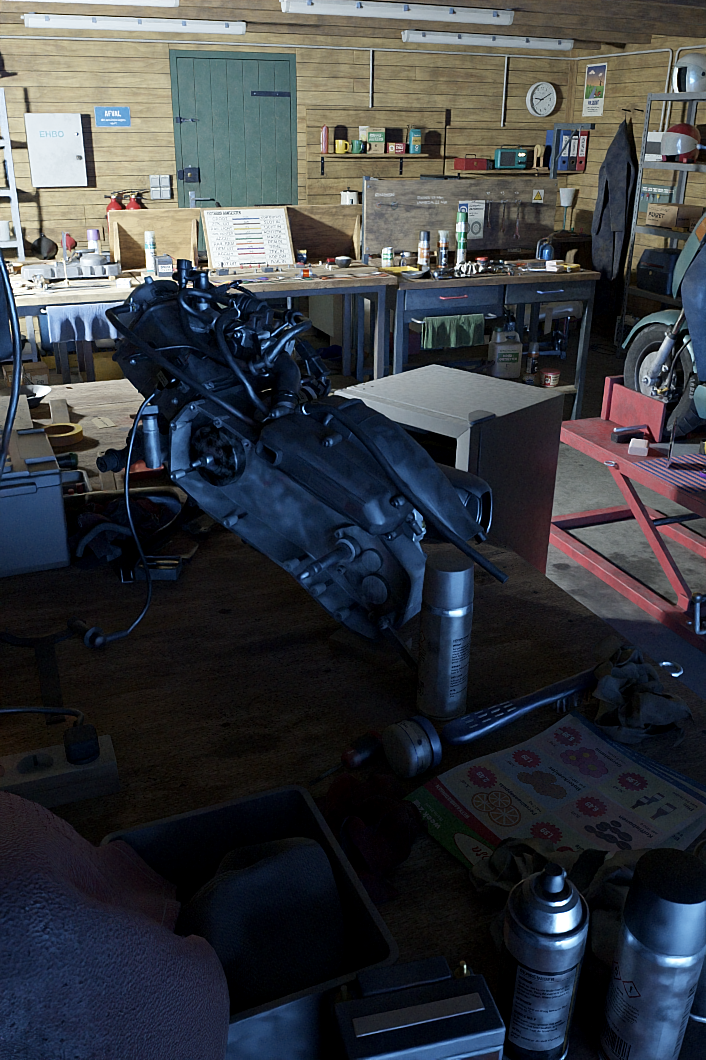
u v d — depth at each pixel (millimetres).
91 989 446
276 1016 655
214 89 6293
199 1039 525
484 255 5161
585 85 7109
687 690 1211
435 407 2411
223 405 1241
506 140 7185
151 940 487
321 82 6540
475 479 1393
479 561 1080
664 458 3106
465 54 6847
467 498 1385
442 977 646
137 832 809
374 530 1128
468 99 6992
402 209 4734
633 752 1087
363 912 739
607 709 1097
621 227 6805
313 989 659
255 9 4827
